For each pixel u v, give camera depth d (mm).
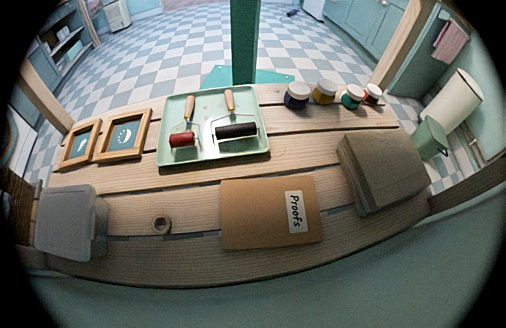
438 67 805
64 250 202
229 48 1206
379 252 379
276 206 370
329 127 494
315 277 359
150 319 172
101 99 926
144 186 380
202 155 423
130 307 210
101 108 884
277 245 333
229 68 1048
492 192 210
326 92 490
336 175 425
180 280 296
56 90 951
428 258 171
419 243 273
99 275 266
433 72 862
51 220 223
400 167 360
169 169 405
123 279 276
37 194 332
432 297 82
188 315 207
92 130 422
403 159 373
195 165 414
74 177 367
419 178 354
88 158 381
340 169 433
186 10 1823
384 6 780
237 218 353
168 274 299
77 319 96
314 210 370
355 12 1109
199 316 205
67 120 421
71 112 874
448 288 76
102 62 1191
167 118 469
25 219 255
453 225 235
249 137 454
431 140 710
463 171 830
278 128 478
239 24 550
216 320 188
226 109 494
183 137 387
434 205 377
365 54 1271
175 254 320
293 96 473
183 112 483
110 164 398
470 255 92
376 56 1093
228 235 337
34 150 698
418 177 355
